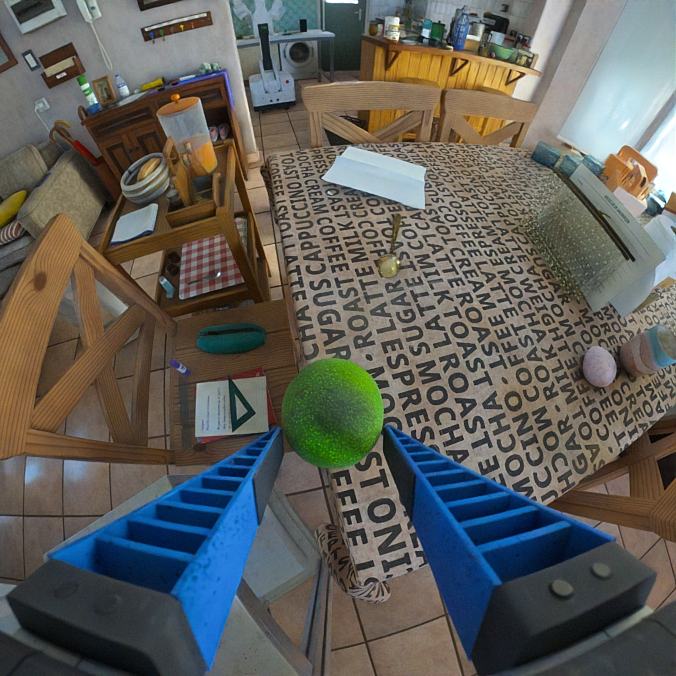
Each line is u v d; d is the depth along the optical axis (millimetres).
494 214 573
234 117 1510
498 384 380
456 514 68
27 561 657
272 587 608
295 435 130
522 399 369
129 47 965
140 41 964
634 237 341
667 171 1234
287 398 143
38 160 1085
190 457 605
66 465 910
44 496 822
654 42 807
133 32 903
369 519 295
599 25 989
